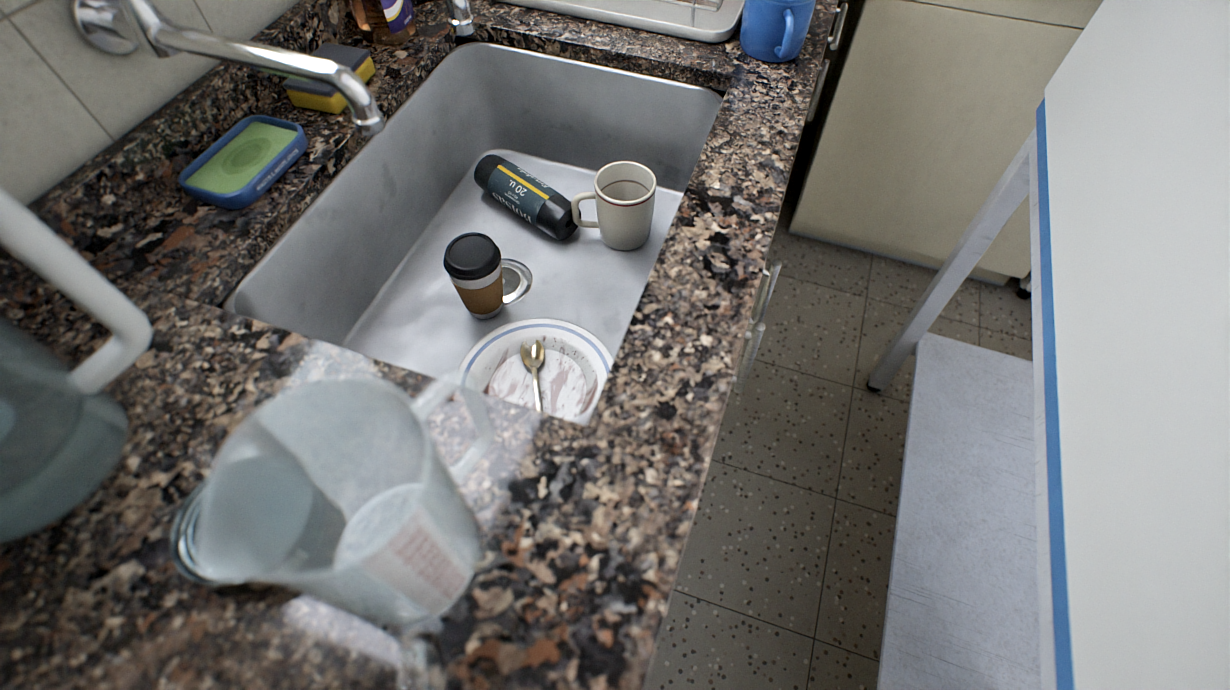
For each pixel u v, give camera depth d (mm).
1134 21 679
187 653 380
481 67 848
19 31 482
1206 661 355
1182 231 486
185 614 392
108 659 378
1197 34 556
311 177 631
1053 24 1129
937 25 1185
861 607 1222
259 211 599
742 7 806
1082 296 600
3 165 494
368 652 382
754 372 1533
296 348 509
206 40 503
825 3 851
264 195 612
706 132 812
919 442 1180
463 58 826
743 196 624
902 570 1042
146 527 423
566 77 822
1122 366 505
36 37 492
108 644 382
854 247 1774
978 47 1192
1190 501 397
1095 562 465
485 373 722
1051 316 662
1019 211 1442
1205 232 461
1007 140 1318
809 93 729
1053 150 779
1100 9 778
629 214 788
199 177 602
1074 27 1123
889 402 1491
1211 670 350
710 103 776
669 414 481
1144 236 532
